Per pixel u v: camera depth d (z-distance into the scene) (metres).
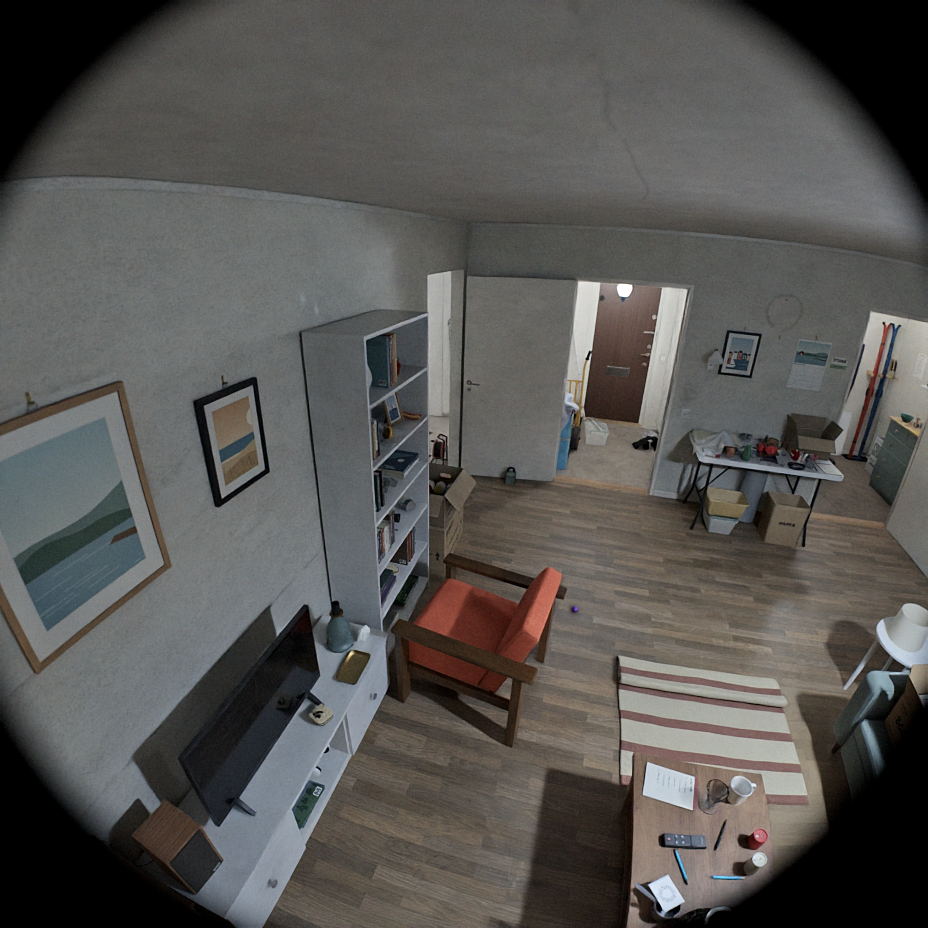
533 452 4.801
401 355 2.727
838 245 3.022
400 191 1.729
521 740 2.310
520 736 2.332
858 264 3.397
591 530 4.102
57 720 1.069
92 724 1.186
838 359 3.722
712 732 2.309
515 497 4.604
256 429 1.775
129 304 1.190
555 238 4.051
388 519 2.578
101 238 1.072
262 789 1.621
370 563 2.380
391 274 2.786
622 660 2.729
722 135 0.648
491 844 1.840
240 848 1.412
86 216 1.018
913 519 3.693
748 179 0.995
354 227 2.289
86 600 1.149
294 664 1.842
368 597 2.483
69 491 1.076
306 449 2.163
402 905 1.603
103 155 0.785
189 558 1.538
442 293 5.955
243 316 1.640
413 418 2.761
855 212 1.223
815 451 3.789
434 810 1.975
